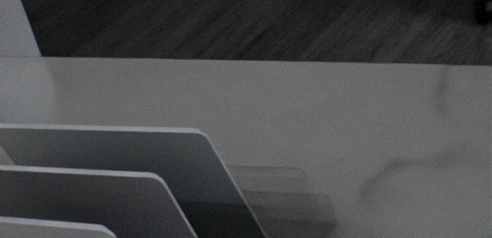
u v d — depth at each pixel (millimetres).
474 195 419
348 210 432
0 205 397
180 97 548
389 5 3311
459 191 424
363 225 421
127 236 380
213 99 537
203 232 410
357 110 494
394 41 3110
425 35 3093
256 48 3293
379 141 468
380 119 483
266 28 3392
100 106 562
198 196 395
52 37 3767
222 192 388
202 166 381
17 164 424
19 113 579
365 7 3341
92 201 373
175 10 3688
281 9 3481
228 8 3591
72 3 3985
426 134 463
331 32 3257
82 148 400
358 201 435
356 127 482
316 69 536
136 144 386
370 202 433
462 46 2987
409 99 491
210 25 3515
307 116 501
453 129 461
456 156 444
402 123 475
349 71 526
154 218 366
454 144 452
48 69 617
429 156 449
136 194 361
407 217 418
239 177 472
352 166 457
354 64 531
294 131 493
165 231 369
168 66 580
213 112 526
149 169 394
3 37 1431
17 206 393
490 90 480
